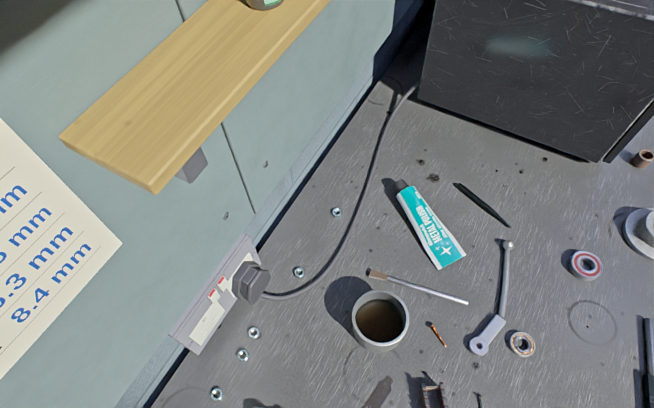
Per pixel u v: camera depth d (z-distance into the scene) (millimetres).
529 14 549
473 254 624
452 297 585
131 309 386
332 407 528
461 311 582
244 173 468
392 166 713
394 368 548
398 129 753
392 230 651
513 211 657
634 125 597
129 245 347
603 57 543
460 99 716
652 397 507
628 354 542
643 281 590
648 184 670
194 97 258
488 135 736
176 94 260
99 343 365
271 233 705
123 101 259
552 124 660
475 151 720
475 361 547
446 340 563
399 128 754
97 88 259
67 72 238
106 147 241
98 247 314
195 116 249
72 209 278
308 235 654
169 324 459
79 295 319
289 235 656
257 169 491
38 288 280
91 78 253
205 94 258
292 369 554
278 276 622
